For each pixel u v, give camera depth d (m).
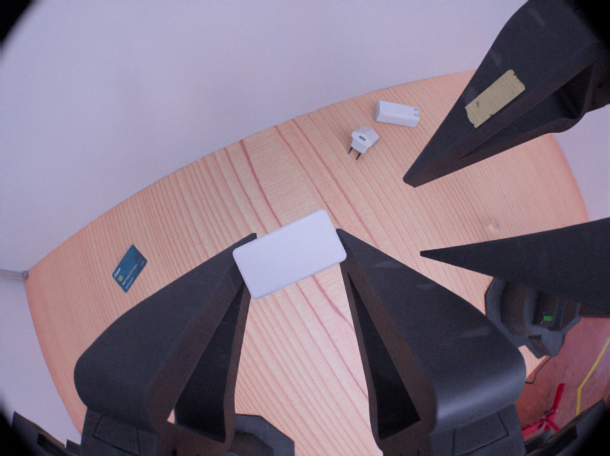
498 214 0.485
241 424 0.389
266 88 0.396
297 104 0.476
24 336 0.353
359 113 0.522
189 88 0.317
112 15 0.151
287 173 0.492
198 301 0.058
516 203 0.491
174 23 0.208
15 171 0.214
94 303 0.433
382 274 0.066
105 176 0.377
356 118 0.519
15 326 0.334
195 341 0.051
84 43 0.157
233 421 0.068
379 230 0.473
